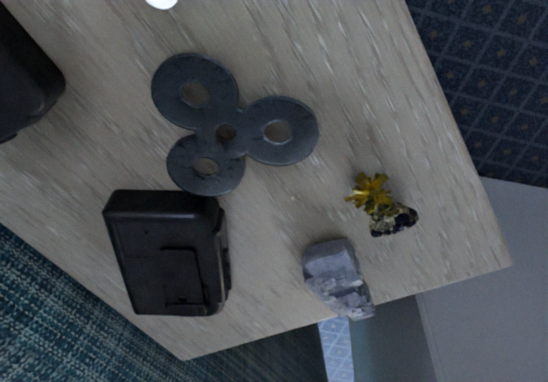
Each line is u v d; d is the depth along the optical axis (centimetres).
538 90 110.2
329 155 30.7
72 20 25.6
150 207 31.3
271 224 34.8
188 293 34.9
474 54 105.2
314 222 34.6
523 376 75.2
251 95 28.1
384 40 25.7
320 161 31.0
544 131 117.2
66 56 26.9
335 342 179.1
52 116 29.5
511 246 102.6
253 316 42.2
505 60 105.8
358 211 33.7
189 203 31.7
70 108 29.1
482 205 33.0
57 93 27.0
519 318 85.5
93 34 26.0
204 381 52.0
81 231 36.0
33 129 30.2
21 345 36.8
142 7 25.0
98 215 34.8
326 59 26.5
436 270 37.5
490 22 100.5
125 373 43.4
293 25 25.3
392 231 31.5
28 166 32.1
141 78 27.6
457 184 31.9
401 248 36.0
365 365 104.2
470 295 87.8
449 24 101.1
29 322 37.4
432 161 30.7
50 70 26.5
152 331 44.2
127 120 29.5
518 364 77.0
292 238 35.7
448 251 36.1
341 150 30.4
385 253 36.4
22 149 31.2
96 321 42.3
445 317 82.1
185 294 35.0
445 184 31.9
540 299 90.7
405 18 25.0
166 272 33.6
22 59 24.8
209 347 45.6
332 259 33.5
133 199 32.0
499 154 122.0
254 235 35.6
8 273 36.8
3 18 24.6
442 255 36.4
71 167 32.0
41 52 26.4
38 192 33.6
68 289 41.0
